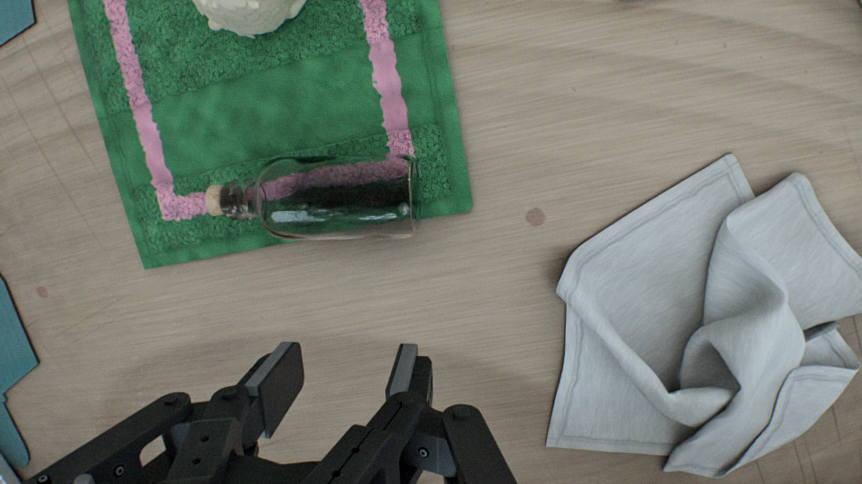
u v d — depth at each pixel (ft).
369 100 0.716
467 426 0.418
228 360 0.878
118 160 0.774
